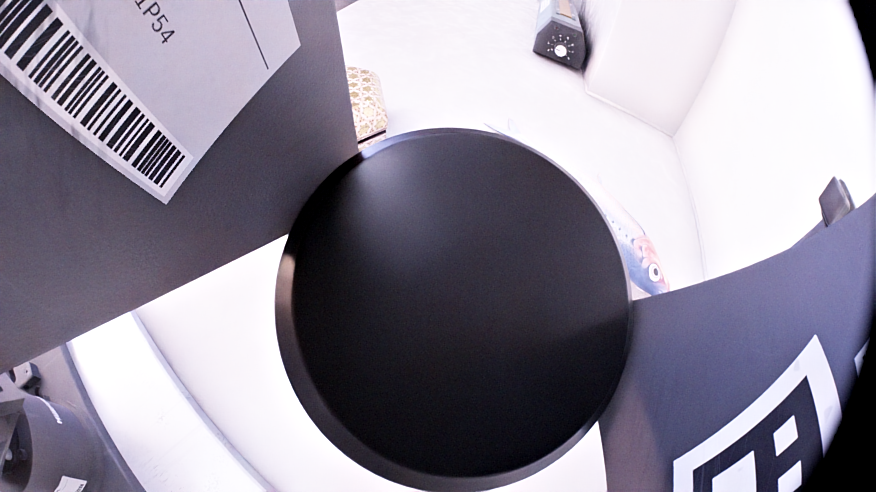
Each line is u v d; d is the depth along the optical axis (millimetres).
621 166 291
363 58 427
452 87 378
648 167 290
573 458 134
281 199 51
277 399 177
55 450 91
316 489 141
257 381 184
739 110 170
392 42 460
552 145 311
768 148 121
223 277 230
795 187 80
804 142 67
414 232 52
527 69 417
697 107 265
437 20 526
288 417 170
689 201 255
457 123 333
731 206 175
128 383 161
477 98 363
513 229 51
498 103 358
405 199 54
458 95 367
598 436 139
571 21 399
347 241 52
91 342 176
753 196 141
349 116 57
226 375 185
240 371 187
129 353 174
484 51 447
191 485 126
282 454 155
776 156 108
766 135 124
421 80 388
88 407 141
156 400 156
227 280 229
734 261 154
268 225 51
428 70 404
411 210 53
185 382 181
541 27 412
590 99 374
